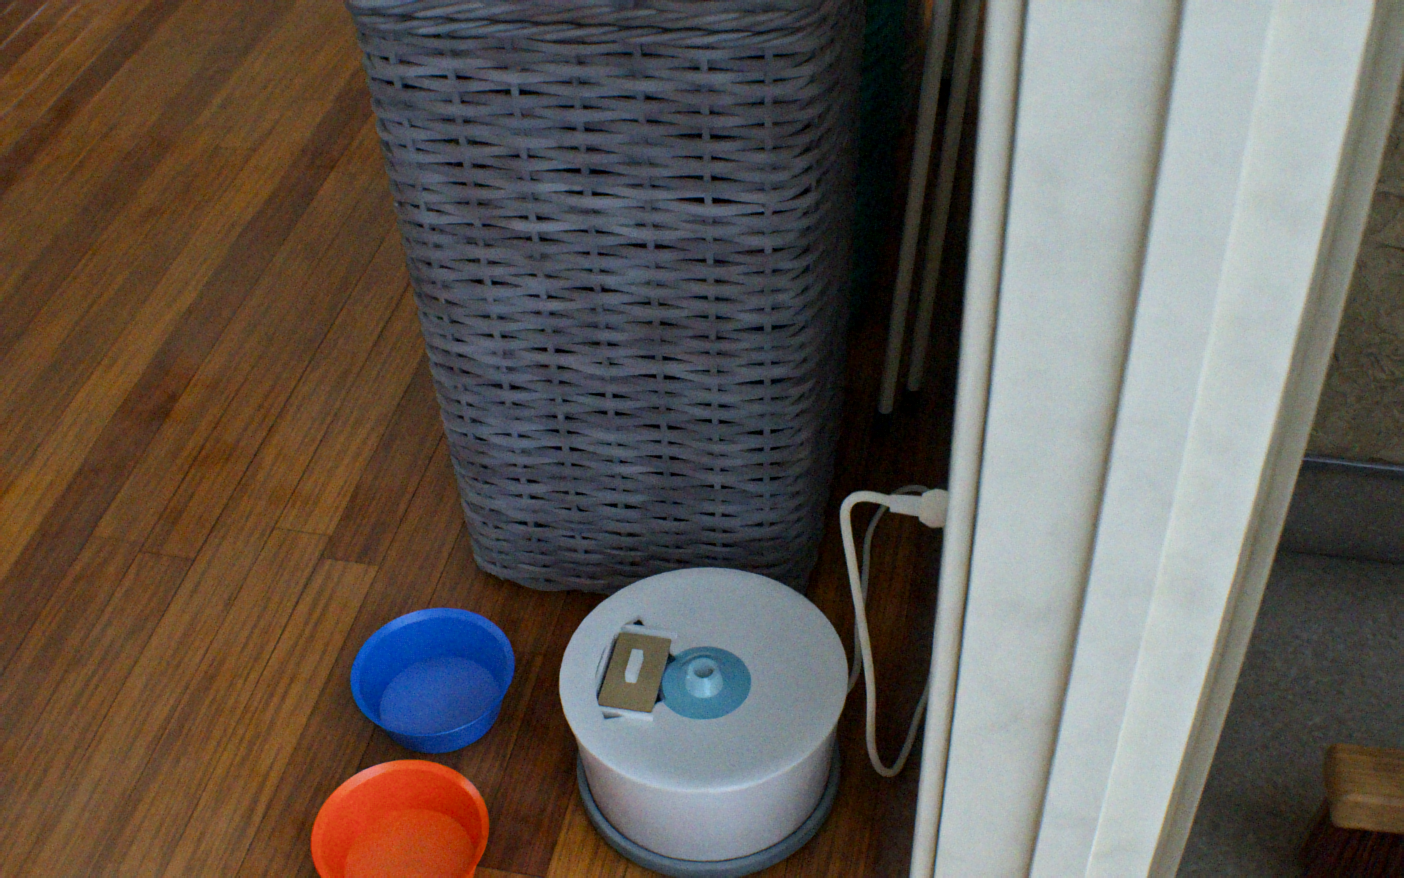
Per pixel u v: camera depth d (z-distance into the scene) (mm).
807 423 1227
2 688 1314
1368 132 554
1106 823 835
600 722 1123
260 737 1269
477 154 1073
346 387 1591
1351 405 1260
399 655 1306
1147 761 795
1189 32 525
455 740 1237
